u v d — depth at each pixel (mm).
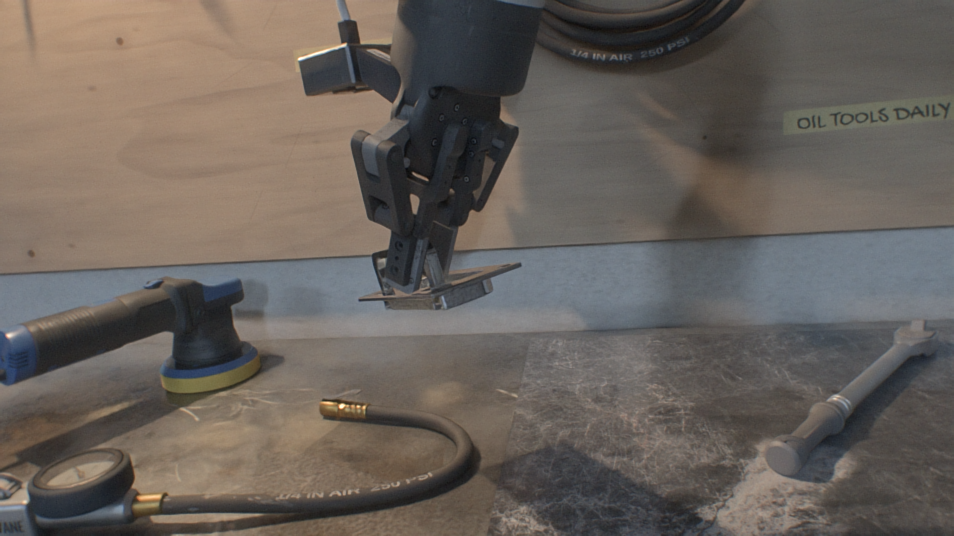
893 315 764
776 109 711
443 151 370
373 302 853
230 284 737
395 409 596
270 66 778
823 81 697
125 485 465
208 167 821
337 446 567
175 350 725
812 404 567
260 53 776
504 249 811
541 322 827
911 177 708
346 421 612
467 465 506
